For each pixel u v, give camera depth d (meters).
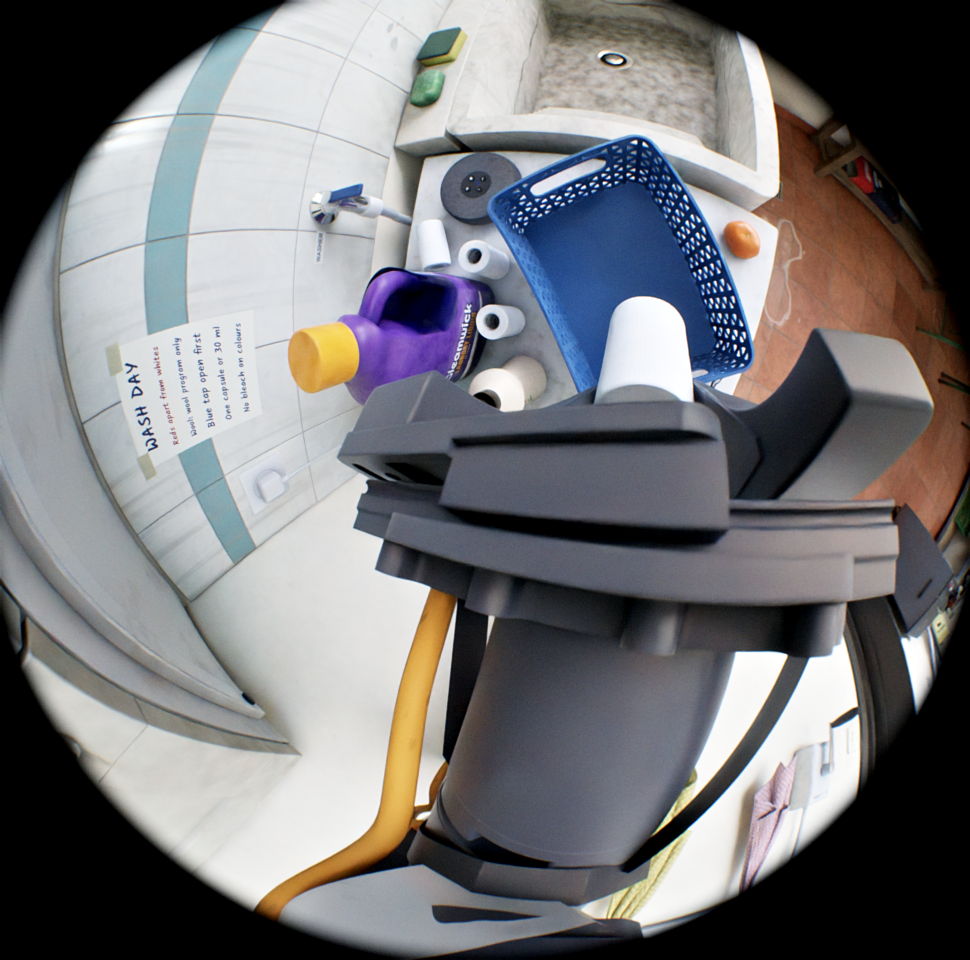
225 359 0.247
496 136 0.232
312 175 0.205
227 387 0.264
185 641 0.145
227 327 0.231
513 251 0.244
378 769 0.185
